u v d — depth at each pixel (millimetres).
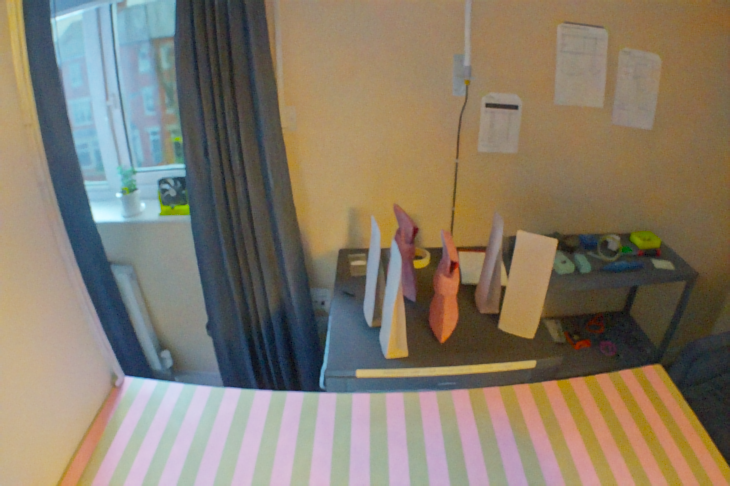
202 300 1660
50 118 1160
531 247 924
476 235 1511
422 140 1356
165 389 784
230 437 685
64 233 633
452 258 943
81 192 1311
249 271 1476
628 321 1569
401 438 690
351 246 1535
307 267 1578
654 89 1233
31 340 540
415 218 1483
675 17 1103
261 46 1089
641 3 1097
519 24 1170
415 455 654
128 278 1522
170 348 1797
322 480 609
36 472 481
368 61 1241
